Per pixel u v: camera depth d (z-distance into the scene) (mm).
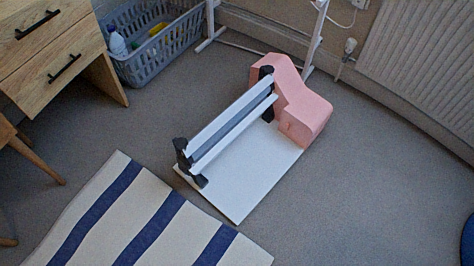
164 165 1038
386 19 856
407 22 811
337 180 1045
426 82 944
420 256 892
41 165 794
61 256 818
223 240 907
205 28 1452
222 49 1367
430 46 813
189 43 1343
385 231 946
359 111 1220
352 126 1175
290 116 1001
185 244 893
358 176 1057
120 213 928
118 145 1068
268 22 1304
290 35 1284
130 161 1028
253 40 1416
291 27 1145
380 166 1084
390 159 1104
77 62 756
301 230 944
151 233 903
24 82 605
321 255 901
